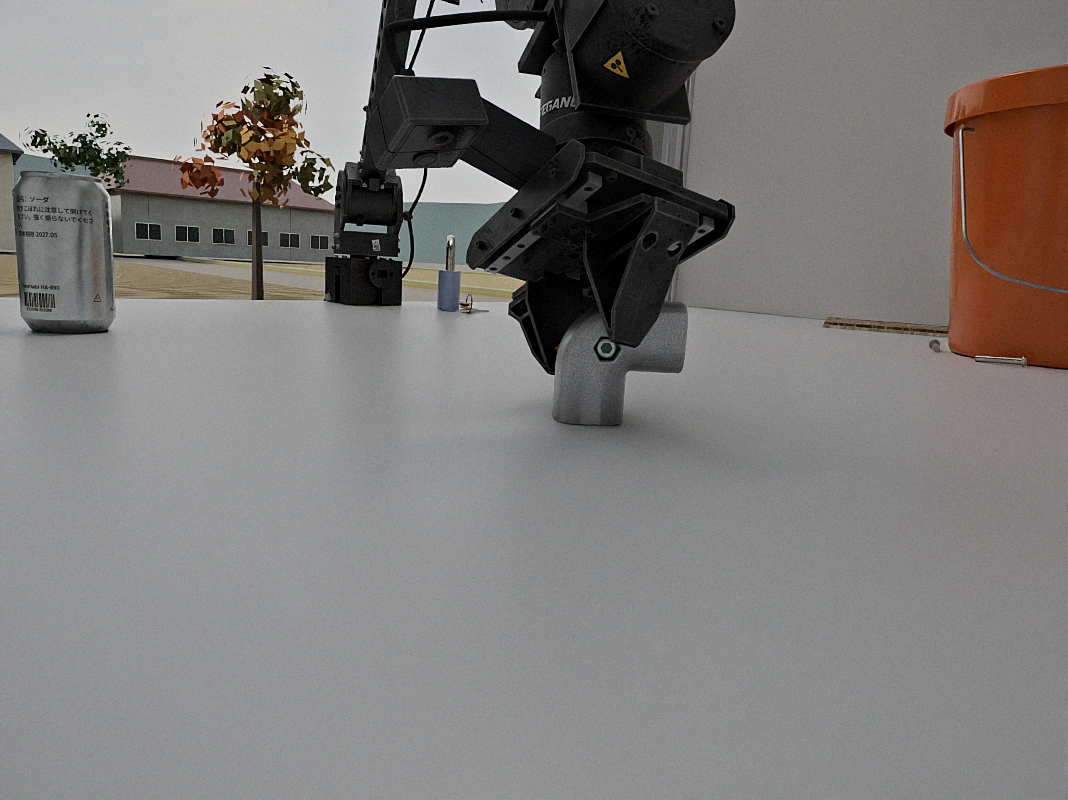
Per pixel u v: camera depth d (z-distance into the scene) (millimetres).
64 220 569
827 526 231
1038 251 721
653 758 117
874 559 206
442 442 309
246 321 762
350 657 141
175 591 164
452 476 262
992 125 740
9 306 782
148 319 729
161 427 308
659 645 152
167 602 159
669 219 319
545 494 247
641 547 205
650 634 157
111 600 158
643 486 263
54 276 573
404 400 394
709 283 1554
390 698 129
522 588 175
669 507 241
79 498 219
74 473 242
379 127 340
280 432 311
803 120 1370
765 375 570
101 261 595
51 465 249
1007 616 175
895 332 1114
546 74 396
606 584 180
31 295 576
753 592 180
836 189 1334
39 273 571
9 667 132
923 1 1201
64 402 345
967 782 115
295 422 330
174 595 162
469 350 623
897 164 1251
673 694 135
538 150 362
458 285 1088
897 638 161
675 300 1624
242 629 149
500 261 392
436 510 226
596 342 350
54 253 570
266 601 162
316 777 109
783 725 127
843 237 1331
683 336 350
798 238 1396
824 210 1353
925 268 1230
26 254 570
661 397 447
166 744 114
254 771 109
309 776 109
